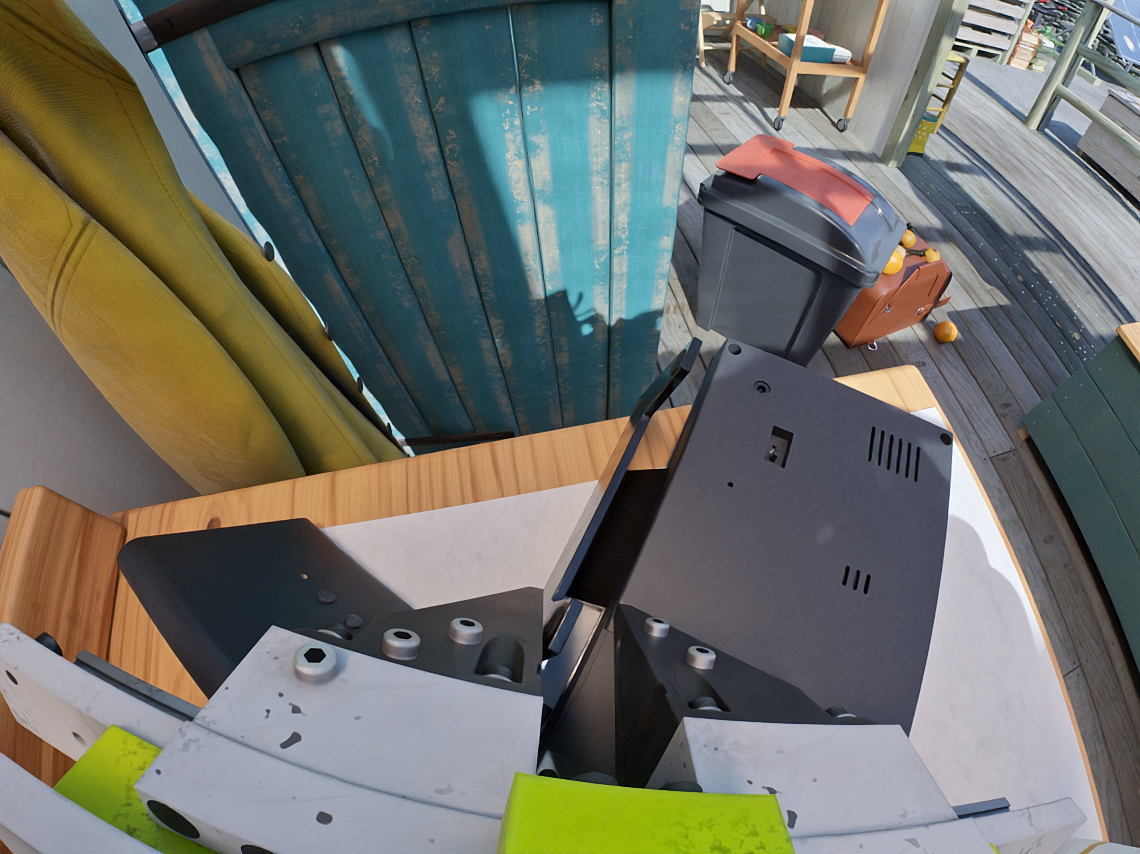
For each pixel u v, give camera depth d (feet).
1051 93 6.340
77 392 0.610
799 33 4.895
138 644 0.507
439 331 2.174
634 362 2.434
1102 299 4.467
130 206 0.413
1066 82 6.073
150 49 0.872
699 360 4.110
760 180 2.773
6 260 0.339
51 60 0.270
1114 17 8.780
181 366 0.520
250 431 0.646
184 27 0.855
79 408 0.612
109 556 0.545
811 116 6.617
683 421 0.650
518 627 0.305
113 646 0.503
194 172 0.975
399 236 1.681
